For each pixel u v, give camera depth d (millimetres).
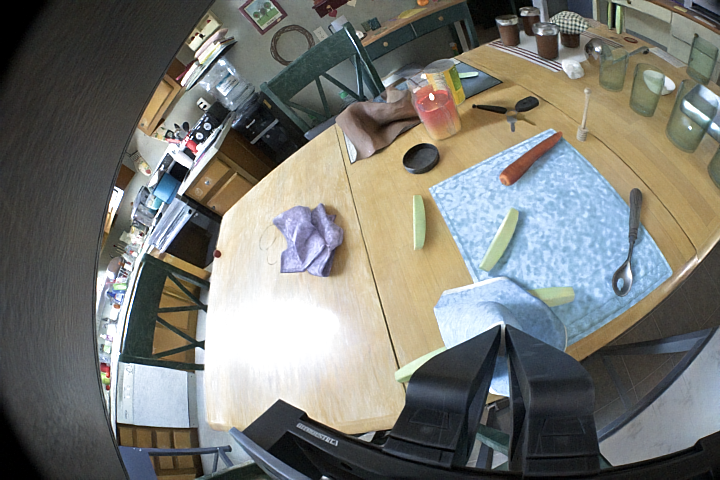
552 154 327
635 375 492
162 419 1171
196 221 1542
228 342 524
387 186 482
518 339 87
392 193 466
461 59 596
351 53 810
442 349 284
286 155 1684
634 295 187
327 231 469
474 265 323
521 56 477
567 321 227
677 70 193
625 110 272
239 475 206
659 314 520
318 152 700
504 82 462
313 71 853
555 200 297
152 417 1098
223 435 1293
